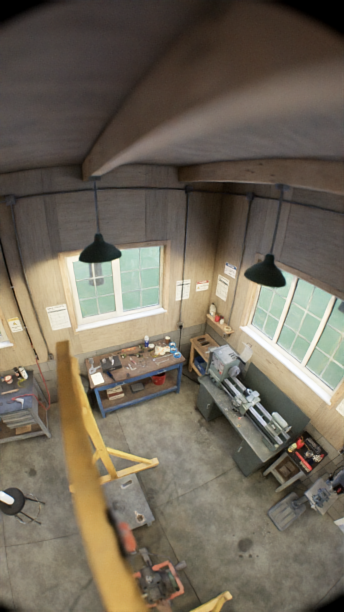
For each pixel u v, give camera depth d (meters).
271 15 0.100
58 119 0.640
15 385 2.672
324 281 1.818
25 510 1.881
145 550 1.650
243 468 2.494
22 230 2.063
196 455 2.812
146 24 0.192
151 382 3.792
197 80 0.249
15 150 0.964
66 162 1.738
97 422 3.232
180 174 2.453
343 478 1.141
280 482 2.155
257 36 0.130
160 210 2.652
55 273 2.497
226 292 3.339
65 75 0.338
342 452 1.661
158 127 0.405
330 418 1.899
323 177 0.995
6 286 2.263
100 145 0.995
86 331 3.072
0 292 2.258
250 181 1.541
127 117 0.559
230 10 0.130
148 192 2.468
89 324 3.078
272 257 1.594
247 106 0.231
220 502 2.199
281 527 1.769
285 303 2.417
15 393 2.554
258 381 2.789
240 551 1.625
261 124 0.668
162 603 0.769
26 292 2.417
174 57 0.270
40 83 0.348
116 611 0.258
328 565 1.213
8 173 1.698
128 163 2.157
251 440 2.332
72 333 2.986
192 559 1.594
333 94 0.133
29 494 1.946
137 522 1.557
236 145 1.093
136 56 0.295
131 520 1.571
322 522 1.717
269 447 2.190
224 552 1.638
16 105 0.433
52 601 1.011
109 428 3.157
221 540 1.771
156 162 2.099
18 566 1.253
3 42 0.162
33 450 2.655
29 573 1.221
